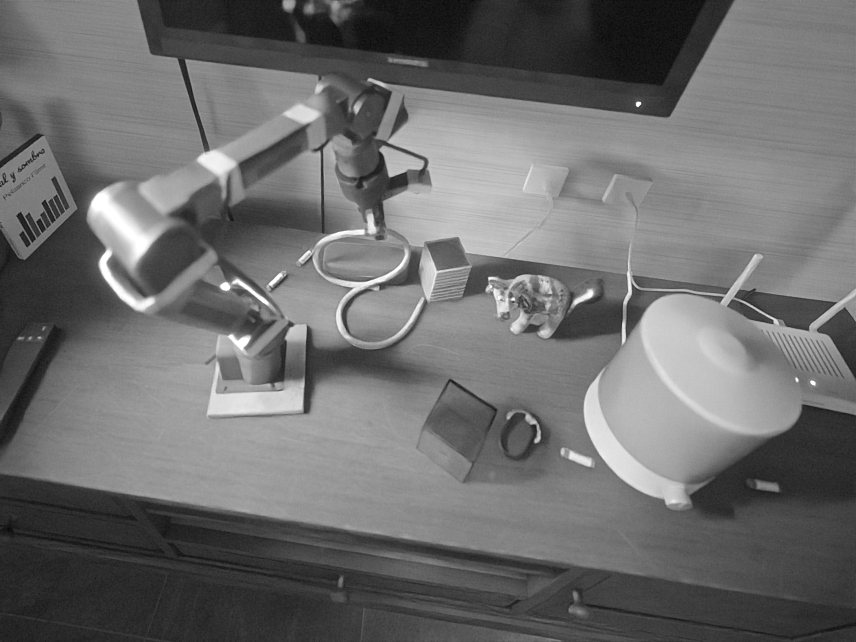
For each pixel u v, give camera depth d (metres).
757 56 0.750
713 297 0.921
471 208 1.019
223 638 0.893
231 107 0.924
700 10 0.584
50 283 0.839
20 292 0.822
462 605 0.904
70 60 0.898
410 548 0.728
